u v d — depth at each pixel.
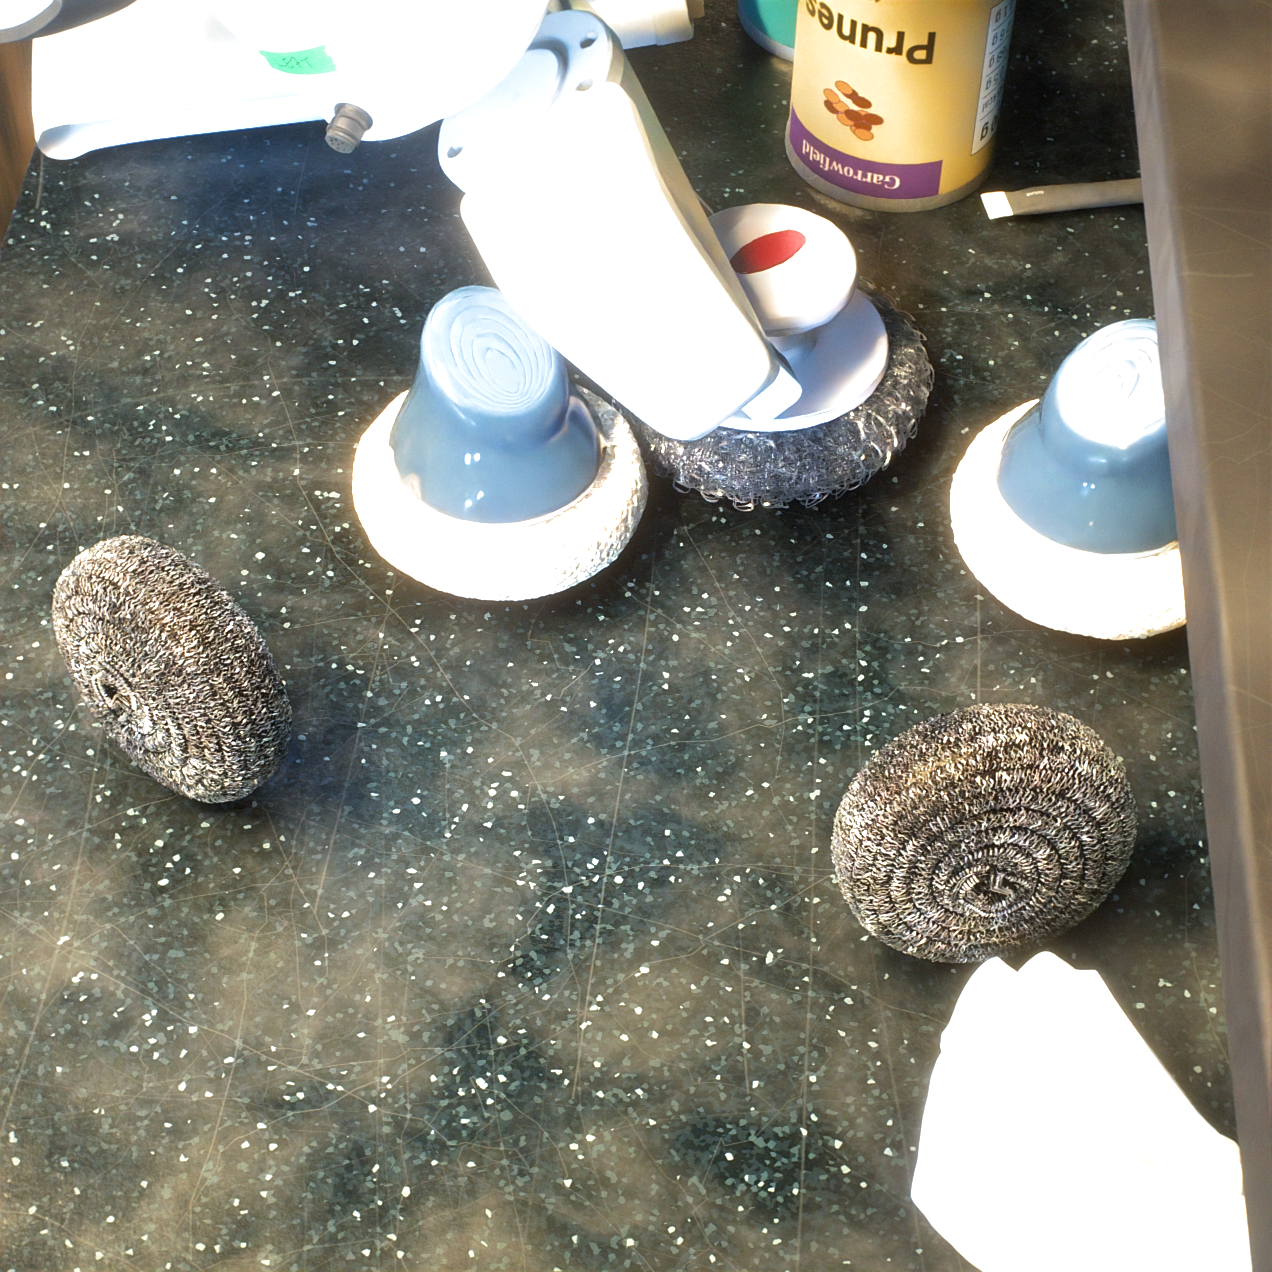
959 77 0.917
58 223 0.942
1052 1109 0.651
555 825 0.771
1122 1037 0.672
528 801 0.776
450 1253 0.680
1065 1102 0.657
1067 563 0.799
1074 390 0.793
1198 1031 0.728
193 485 0.858
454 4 0.721
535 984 0.734
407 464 0.806
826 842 0.768
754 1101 0.711
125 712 0.746
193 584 0.725
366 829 0.768
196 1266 0.676
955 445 0.876
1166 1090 0.674
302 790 0.777
